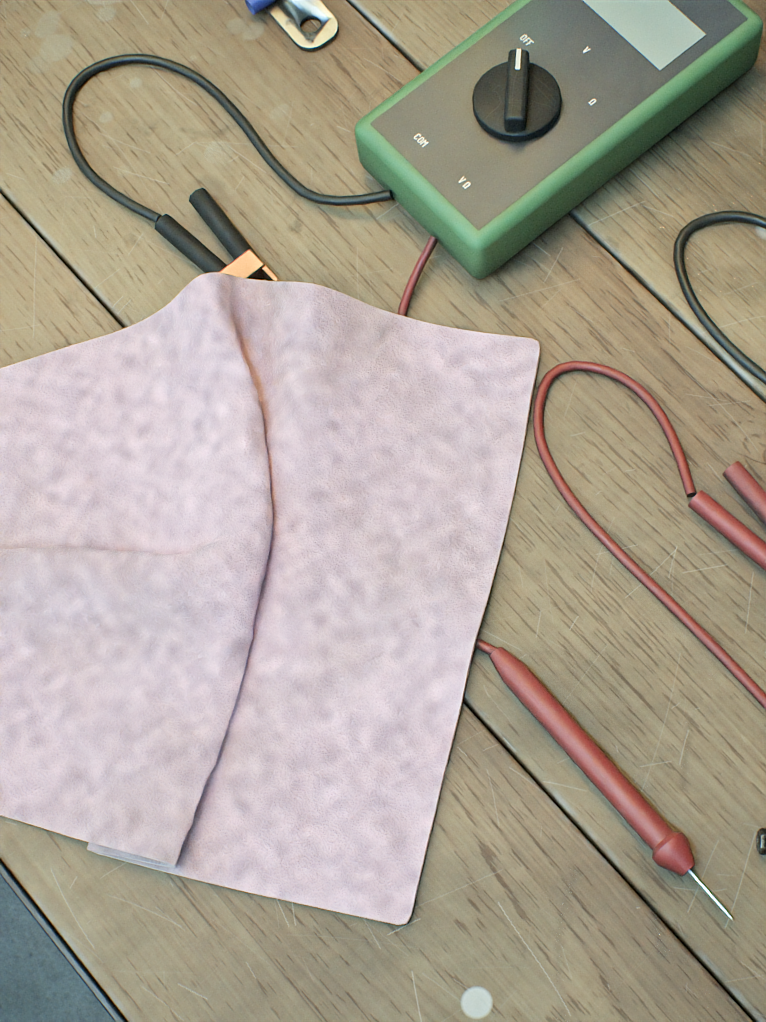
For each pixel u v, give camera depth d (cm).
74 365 74.7
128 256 76.6
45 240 77.7
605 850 67.3
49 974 154.3
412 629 69.9
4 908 156.4
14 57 80.2
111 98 79.2
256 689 69.7
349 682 69.6
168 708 69.1
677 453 71.6
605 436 72.6
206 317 72.4
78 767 69.0
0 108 79.3
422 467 72.3
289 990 66.3
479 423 72.8
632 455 72.3
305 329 72.5
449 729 68.7
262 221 76.7
